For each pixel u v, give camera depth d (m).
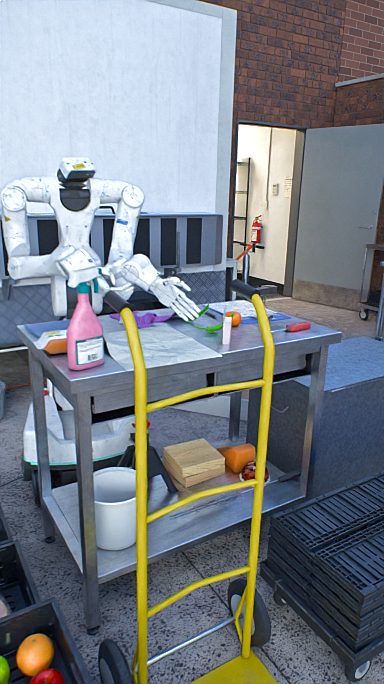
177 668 1.489
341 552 1.465
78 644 1.559
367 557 1.449
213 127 3.400
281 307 6.122
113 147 3.081
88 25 2.818
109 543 1.637
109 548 1.646
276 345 1.622
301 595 1.531
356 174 5.666
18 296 3.021
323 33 5.752
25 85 2.735
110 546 1.642
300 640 1.592
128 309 1.055
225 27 3.245
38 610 1.099
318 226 6.135
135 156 3.170
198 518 1.822
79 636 1.587
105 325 1.785
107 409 1.456
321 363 1.808
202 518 1.823
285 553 1.569
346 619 1.374
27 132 2.805
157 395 1.536
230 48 3.304
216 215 3.447
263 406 1.251
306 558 1.484
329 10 5.710
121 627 1.623
